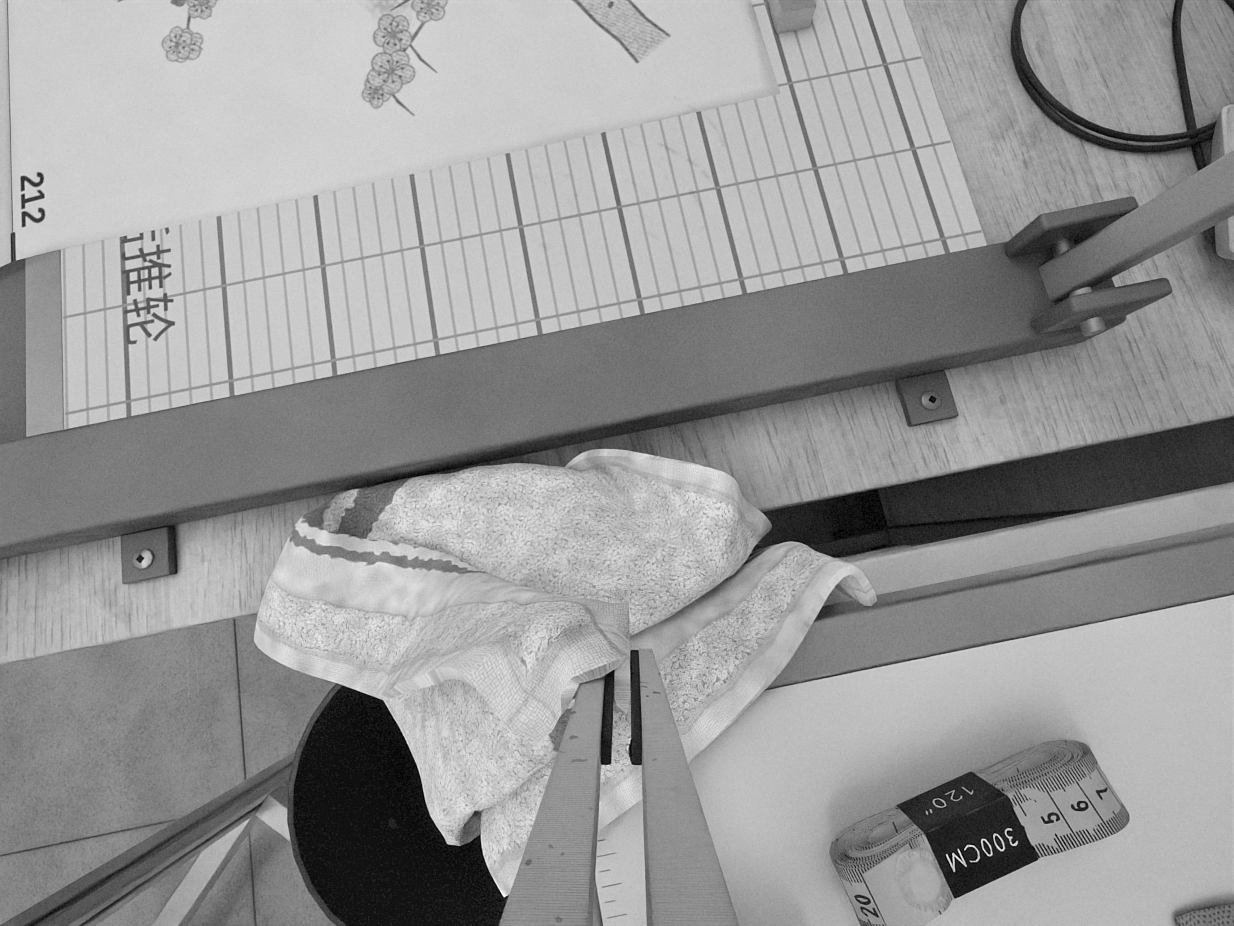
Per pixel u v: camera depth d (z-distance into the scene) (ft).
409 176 0.965
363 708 2.390
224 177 0.975
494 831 0.724
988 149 1.021
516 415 0.858
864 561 0.838
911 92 0.965
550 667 0.411
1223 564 0.727
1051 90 1.038
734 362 0.862
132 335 0.929
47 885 3.318
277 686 3.477
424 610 0.759
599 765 0.338
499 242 0.938
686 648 0.716
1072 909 0.665
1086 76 1.041
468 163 0.966
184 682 3.498
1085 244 0.800
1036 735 0.699
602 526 0.811
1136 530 0.832
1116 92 1.034
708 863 0.257
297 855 1.959
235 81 1.009
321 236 0.950
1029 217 0.995
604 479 0.889
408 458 0.851
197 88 1.009
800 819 0.691
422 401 0.866
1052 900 0.667
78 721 3.476
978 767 0.695
